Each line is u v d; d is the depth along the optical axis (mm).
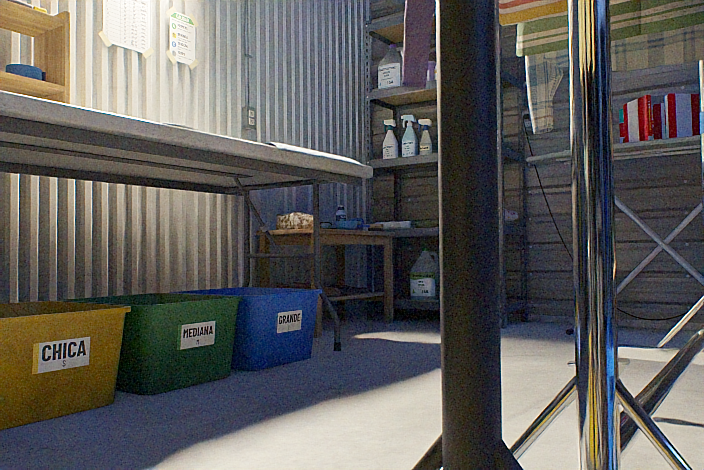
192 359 1778
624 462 1106
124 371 1704
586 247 464
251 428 1346
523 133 3368
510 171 3437
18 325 1360
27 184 2130
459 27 320
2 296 2056
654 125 2835
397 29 3621
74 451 1200
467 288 315
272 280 3139
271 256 2610
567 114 3264
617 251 3109
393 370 1997
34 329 1391
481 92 319
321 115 3537
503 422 1374
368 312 3523
